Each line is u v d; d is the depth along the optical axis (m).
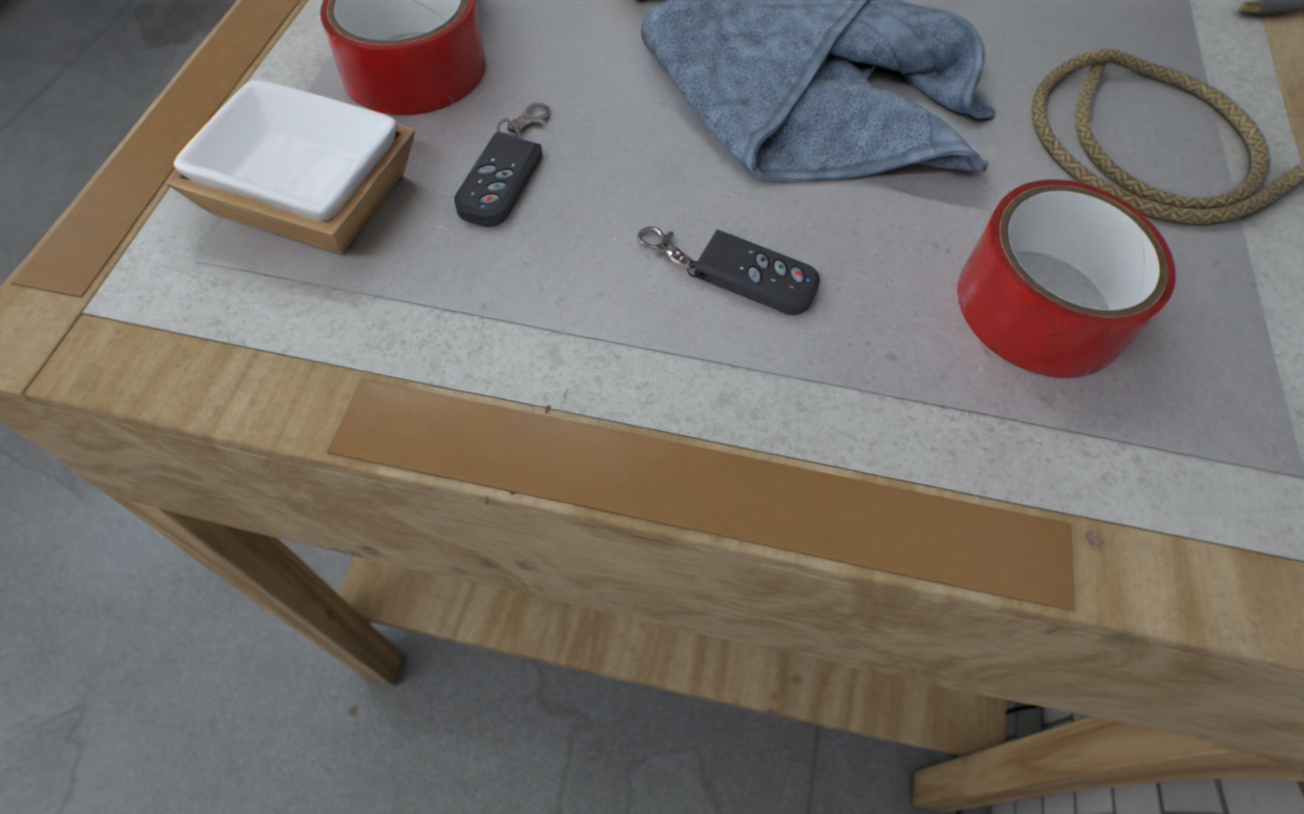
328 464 0.428
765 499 0.422
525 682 1.227
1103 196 0.468
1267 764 0.540
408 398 0.447
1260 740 0.498
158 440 0.458
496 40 0.612
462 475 0.424
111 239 0.501
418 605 1.066
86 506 1.349
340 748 1.169
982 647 0.456
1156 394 0.463
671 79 0.594
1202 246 0.525
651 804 1.145
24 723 1.175
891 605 0.428
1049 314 0.427
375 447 0.431
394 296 0.484
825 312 0.487
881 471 0.434
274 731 1.177
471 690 1.218
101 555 1.305
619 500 0.419
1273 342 0.487
